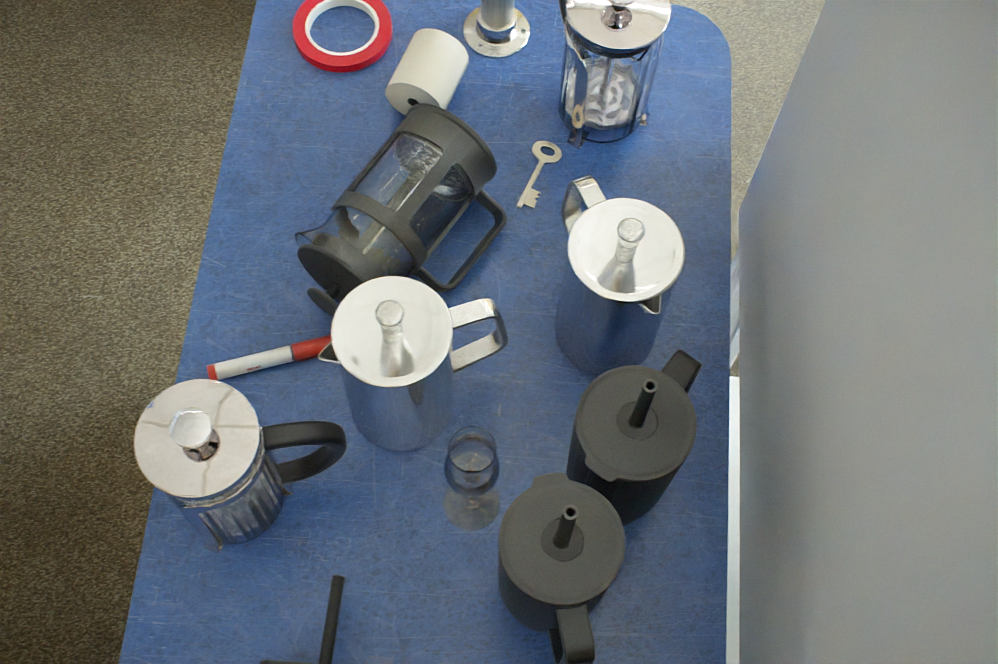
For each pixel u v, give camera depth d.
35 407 2.177
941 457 0.744
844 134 1.034
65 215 2.340
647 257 1.092
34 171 2.378
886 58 0.926
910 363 0.817
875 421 0.884
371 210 1.185
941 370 0.757
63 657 1.998
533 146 1.342
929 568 0.748
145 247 2.315
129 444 2.153
